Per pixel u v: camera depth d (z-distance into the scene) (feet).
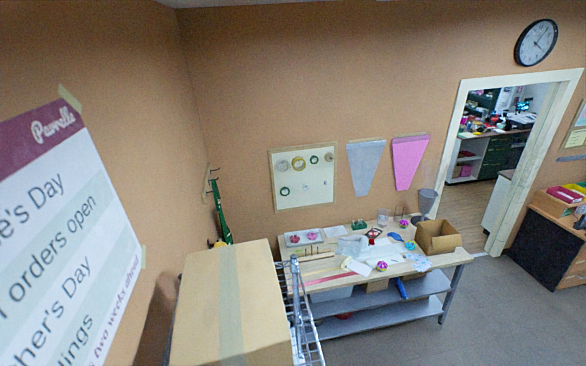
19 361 1.146
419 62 6.514
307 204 7.860
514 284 9.693
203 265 2.454
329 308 7.386
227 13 5.345
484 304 9.083
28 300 1.228
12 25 1.355
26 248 1.255
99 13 2.250
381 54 6.262
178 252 3.412
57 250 1.439
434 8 5.988
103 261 1.827
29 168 1.333
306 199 7.769
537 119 8.445
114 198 2.077
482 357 7.674
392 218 8.648
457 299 9.300
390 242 7.695
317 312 7.302
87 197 1.752
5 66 1.282
